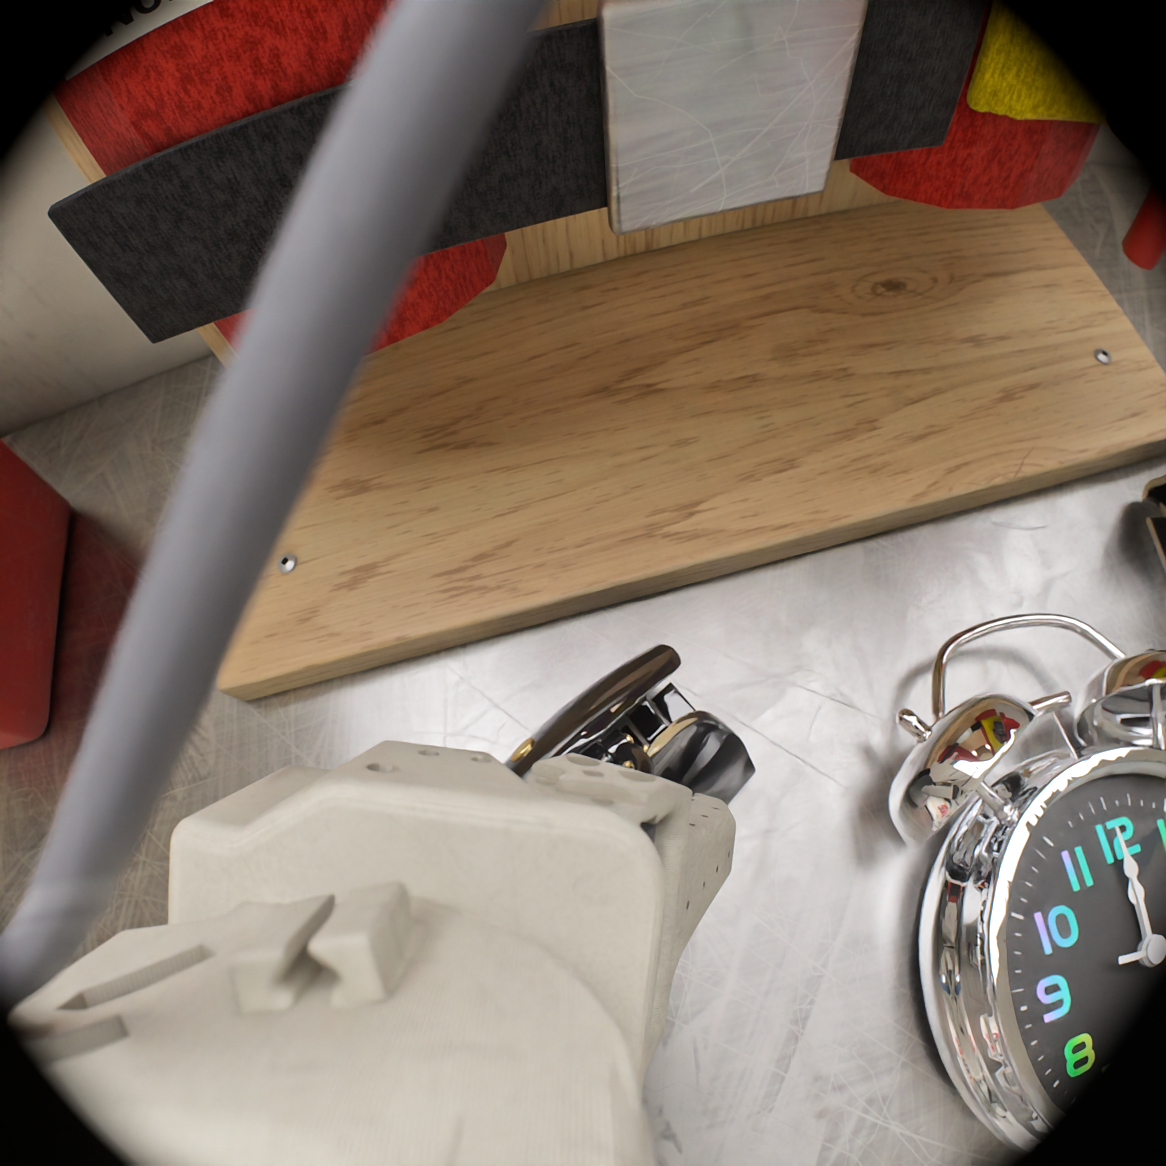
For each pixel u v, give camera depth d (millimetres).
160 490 267
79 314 257
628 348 244
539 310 257
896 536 222
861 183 251
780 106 138
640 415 232
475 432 237
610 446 228
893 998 167
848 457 216
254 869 72
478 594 211
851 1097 159
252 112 122
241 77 115
